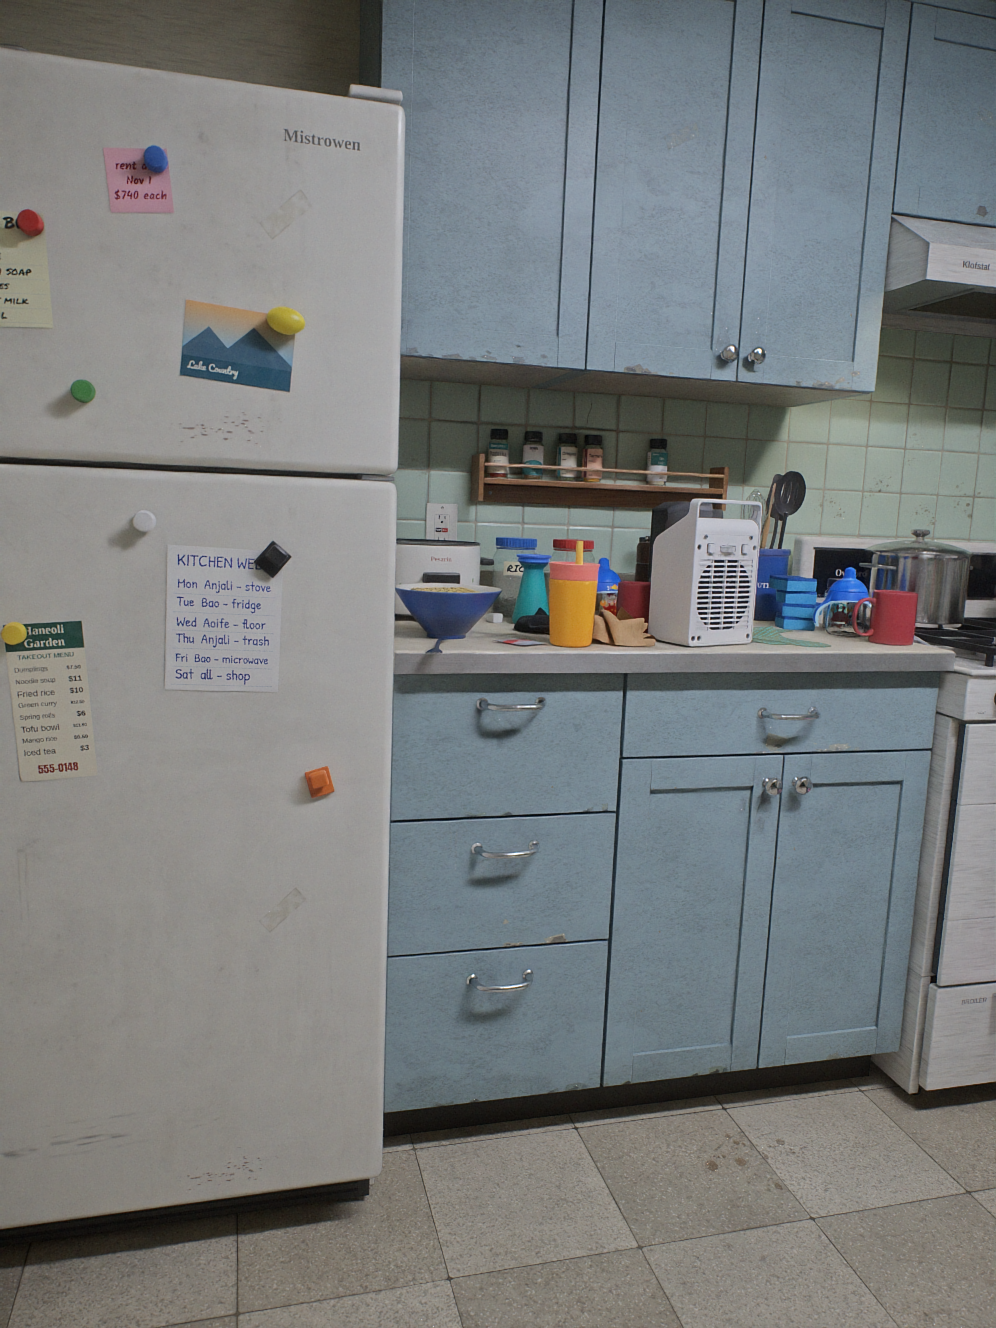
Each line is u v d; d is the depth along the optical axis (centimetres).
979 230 199.8
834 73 189.3
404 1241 152.7
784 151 189.2
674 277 187.6
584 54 176.1
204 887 138.1
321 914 143.1
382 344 132.6
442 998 167.1
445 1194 163.6
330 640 137.1
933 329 236.8
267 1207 156.6
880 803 184.5
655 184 183.9
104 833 133.5
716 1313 141.2
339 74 195.8
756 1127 184.9
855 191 194.2
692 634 168.5
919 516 245.3
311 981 144.3
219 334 127.1
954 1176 173.1
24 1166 137.9
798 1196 166.4
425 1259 149.2
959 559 209.3
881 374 236.4
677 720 170.1
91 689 130.1
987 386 244.3
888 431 239.3
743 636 175.3
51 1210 139.9
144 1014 138.8
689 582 167.3
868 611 218.6
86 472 126.0
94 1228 150.0
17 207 119.2
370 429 133.9
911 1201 166.2
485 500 215.6
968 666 179.8
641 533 227.2
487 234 177.5
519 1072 173.2
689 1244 154.4
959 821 179.3
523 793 165.0
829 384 198.5
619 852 171.3
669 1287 145.6
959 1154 179.2
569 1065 175.5
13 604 126.1
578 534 223.4
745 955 181.3
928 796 186.7
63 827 132.0
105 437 125.7
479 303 179.1
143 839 134.9
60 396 123.6
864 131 192.7
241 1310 138.5
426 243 175.1
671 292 188.0
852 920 187.1
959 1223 161.4
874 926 188.6
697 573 167.0
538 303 181.8
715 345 191.1
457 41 171.1
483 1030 170.1
